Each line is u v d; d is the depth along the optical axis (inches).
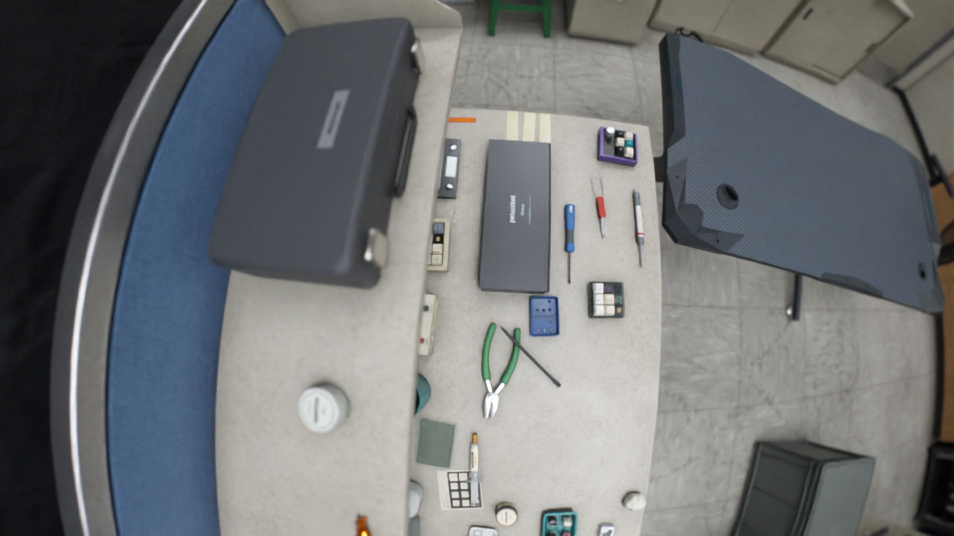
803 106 26.97
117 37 8.20
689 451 46.11
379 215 10.98
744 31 57.73
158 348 8.39
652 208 24.71
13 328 5.29
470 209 24.89
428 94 13.57
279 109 10.38
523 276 22.15
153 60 7.23
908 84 59.03
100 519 4.53
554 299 23.24
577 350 22.51
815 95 62.70
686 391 48.45
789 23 52.42
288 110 10.35
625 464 20.58
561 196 25.01
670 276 52.76
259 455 10.33
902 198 24.50
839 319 49.75
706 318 51.01
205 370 10.68
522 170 23.83
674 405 48.03
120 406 6.49
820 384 47.09
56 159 7.04
